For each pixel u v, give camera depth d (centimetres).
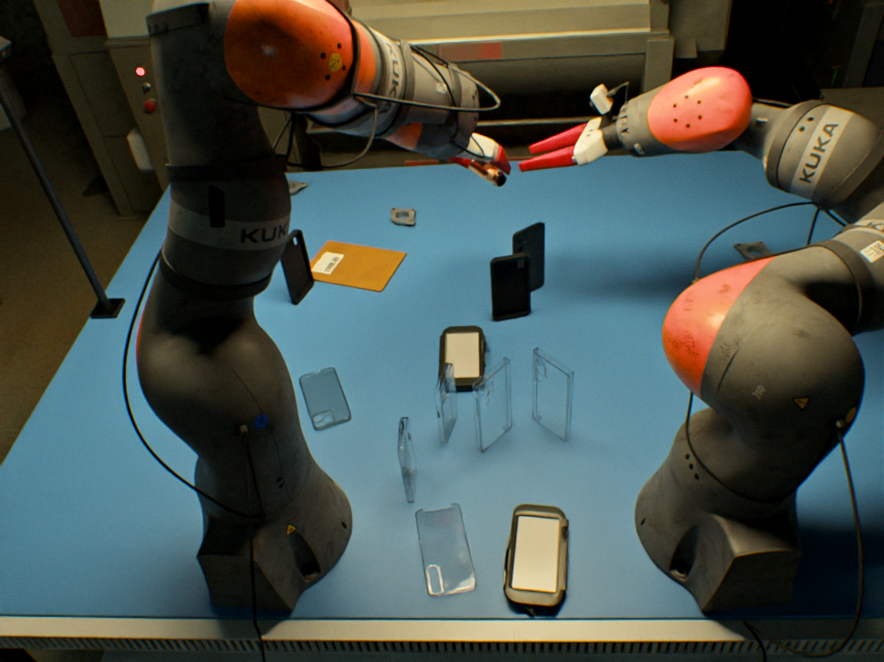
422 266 167.6
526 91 214.2
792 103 337.4
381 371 143.2
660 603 103.4
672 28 203.8
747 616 100.8
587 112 241.3
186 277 82.9
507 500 118.5
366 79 81.1
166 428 136.7
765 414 81.2
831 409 78.9
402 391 138.7
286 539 104.8
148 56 241.6
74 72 299.8
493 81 210.0
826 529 109.6
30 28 444.7
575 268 162.3
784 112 111.1
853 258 87.9
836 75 291.7
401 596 107.6
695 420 101.5
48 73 463.8
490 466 123.9
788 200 175.0
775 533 93.4
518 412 132.4
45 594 112.6
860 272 87.2
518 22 199.3
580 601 104.6
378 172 201.6
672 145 117.0
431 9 203.7
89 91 306.4
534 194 186.4
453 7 203.0
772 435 82.4
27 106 462.6
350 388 140.5
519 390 136.4
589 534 112.6
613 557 109.3
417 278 164.4
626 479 119.6
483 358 141.7
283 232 84.0
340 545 113.0
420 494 120.8
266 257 82.9
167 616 108.3
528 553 109.2
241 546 98.8
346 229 181.8
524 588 105.1
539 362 141.4
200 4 70.0
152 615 108.5
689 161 192.2
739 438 88.2
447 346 144.5
